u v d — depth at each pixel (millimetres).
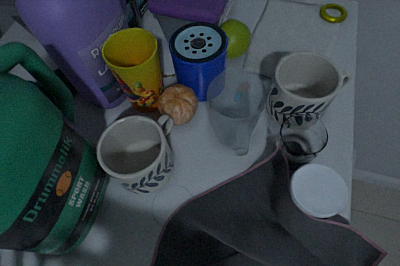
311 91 451
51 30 320
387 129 960
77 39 339
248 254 334
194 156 423
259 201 380
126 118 370
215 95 466
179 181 406
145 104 443
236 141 429
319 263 334
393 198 1296
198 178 405
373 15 620
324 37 518
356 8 549
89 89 426
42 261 368
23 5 310
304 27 535
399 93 799
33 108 243
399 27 626
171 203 391
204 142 433
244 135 433
